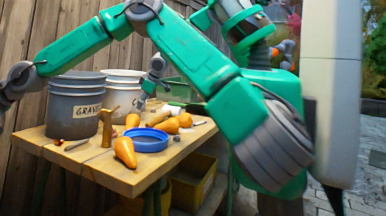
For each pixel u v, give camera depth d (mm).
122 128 1099
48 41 1192
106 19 591
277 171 342
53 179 1171
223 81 425
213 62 459
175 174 1691
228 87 407
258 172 347
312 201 2019
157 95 1788
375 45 7307
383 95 5980
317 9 564
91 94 962
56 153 815
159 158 816
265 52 660
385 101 5539
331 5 461
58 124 921
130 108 1168
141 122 1209
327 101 439
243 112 381
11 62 1036
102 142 877
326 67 455
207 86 433
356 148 410
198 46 485
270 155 346
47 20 1194
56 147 850
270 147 347
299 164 343
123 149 769
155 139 980
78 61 601
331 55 443
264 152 348
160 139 978
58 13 1251
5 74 1012
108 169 720
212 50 473
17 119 1042
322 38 494
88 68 1402
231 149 383
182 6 2543
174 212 1303
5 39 1020
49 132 935
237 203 1687
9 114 1017
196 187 1305
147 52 1933
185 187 1330
